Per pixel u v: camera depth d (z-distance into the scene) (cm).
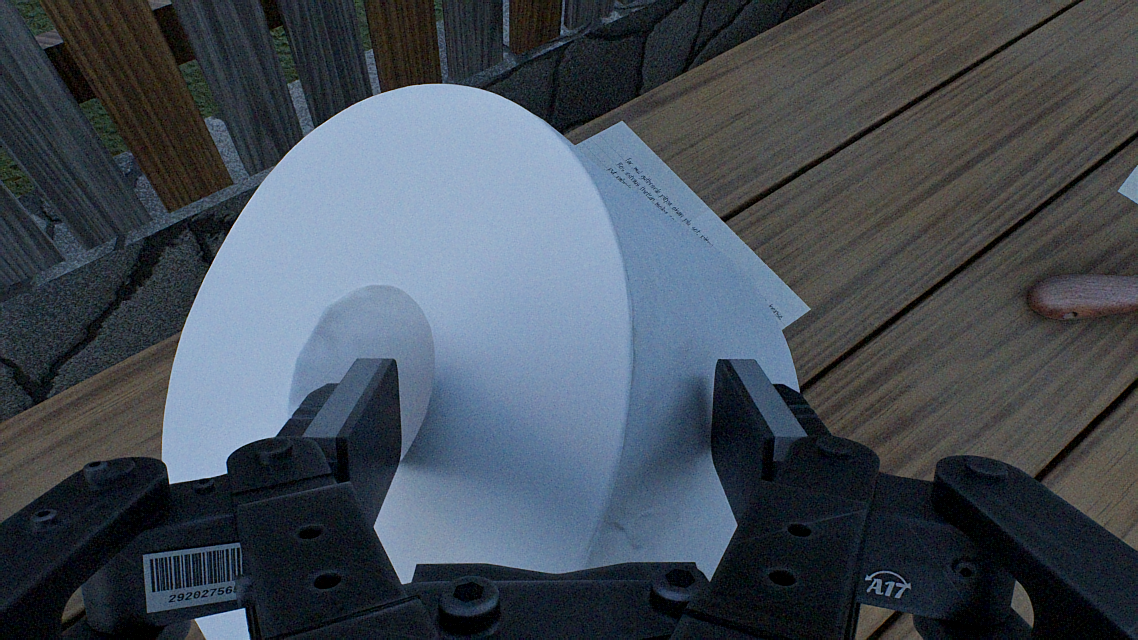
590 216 14.2
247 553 7.8
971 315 55.6
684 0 147.1
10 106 84.7
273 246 19.1
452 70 123.3
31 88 84.7
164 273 115.9
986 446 50.5
